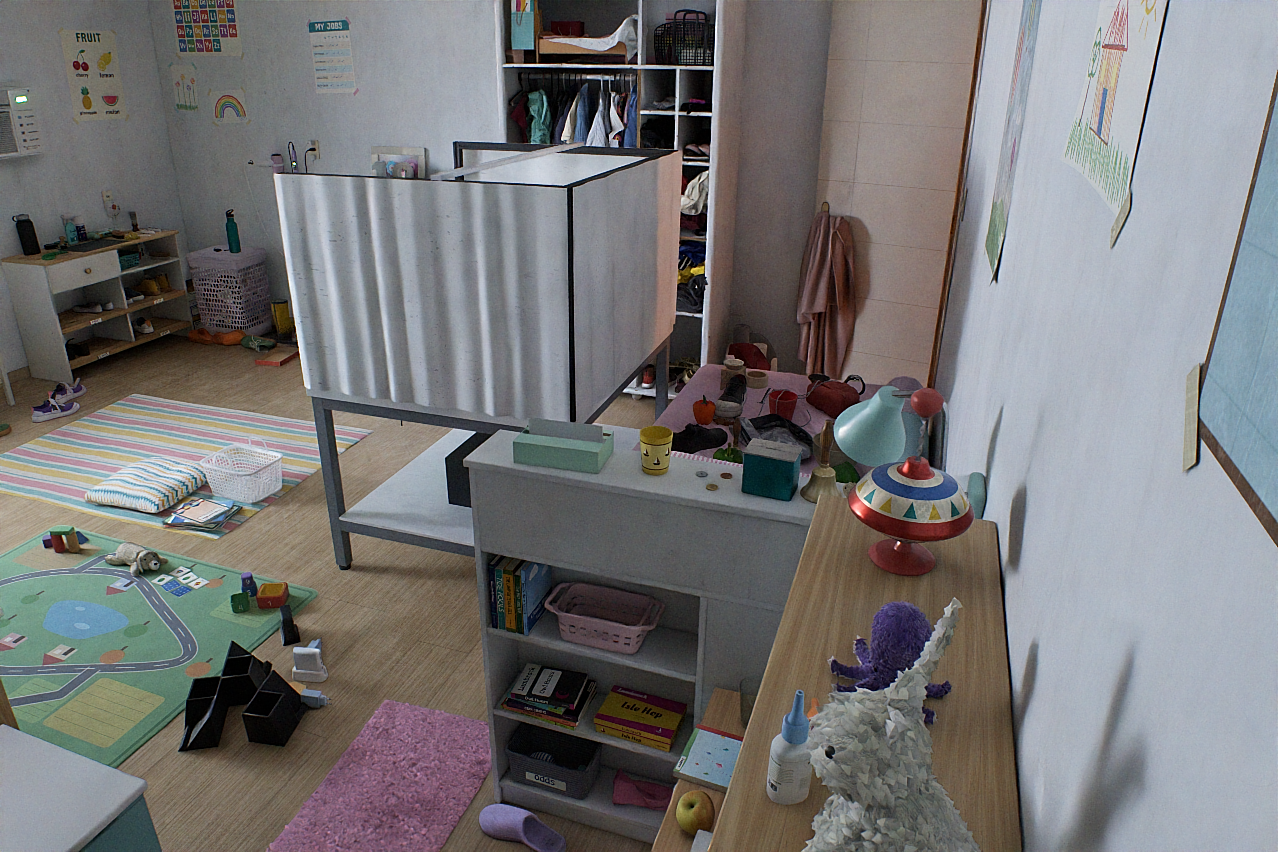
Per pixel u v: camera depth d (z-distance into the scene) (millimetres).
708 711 1740
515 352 2581
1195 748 331
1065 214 851
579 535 1790
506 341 2587
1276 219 323
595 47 4200
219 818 2130
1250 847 269
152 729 2405
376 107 5208
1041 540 736
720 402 3150
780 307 4857
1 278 4824
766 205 4667
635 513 1723
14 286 4828
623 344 3001
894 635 714
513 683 2166
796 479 1669
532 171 3598
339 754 2348
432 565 3245
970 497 1201
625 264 2886
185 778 2247
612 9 4510
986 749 691
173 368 5238
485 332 2584
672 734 1946
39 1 4760
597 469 1745
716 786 1544
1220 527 343
